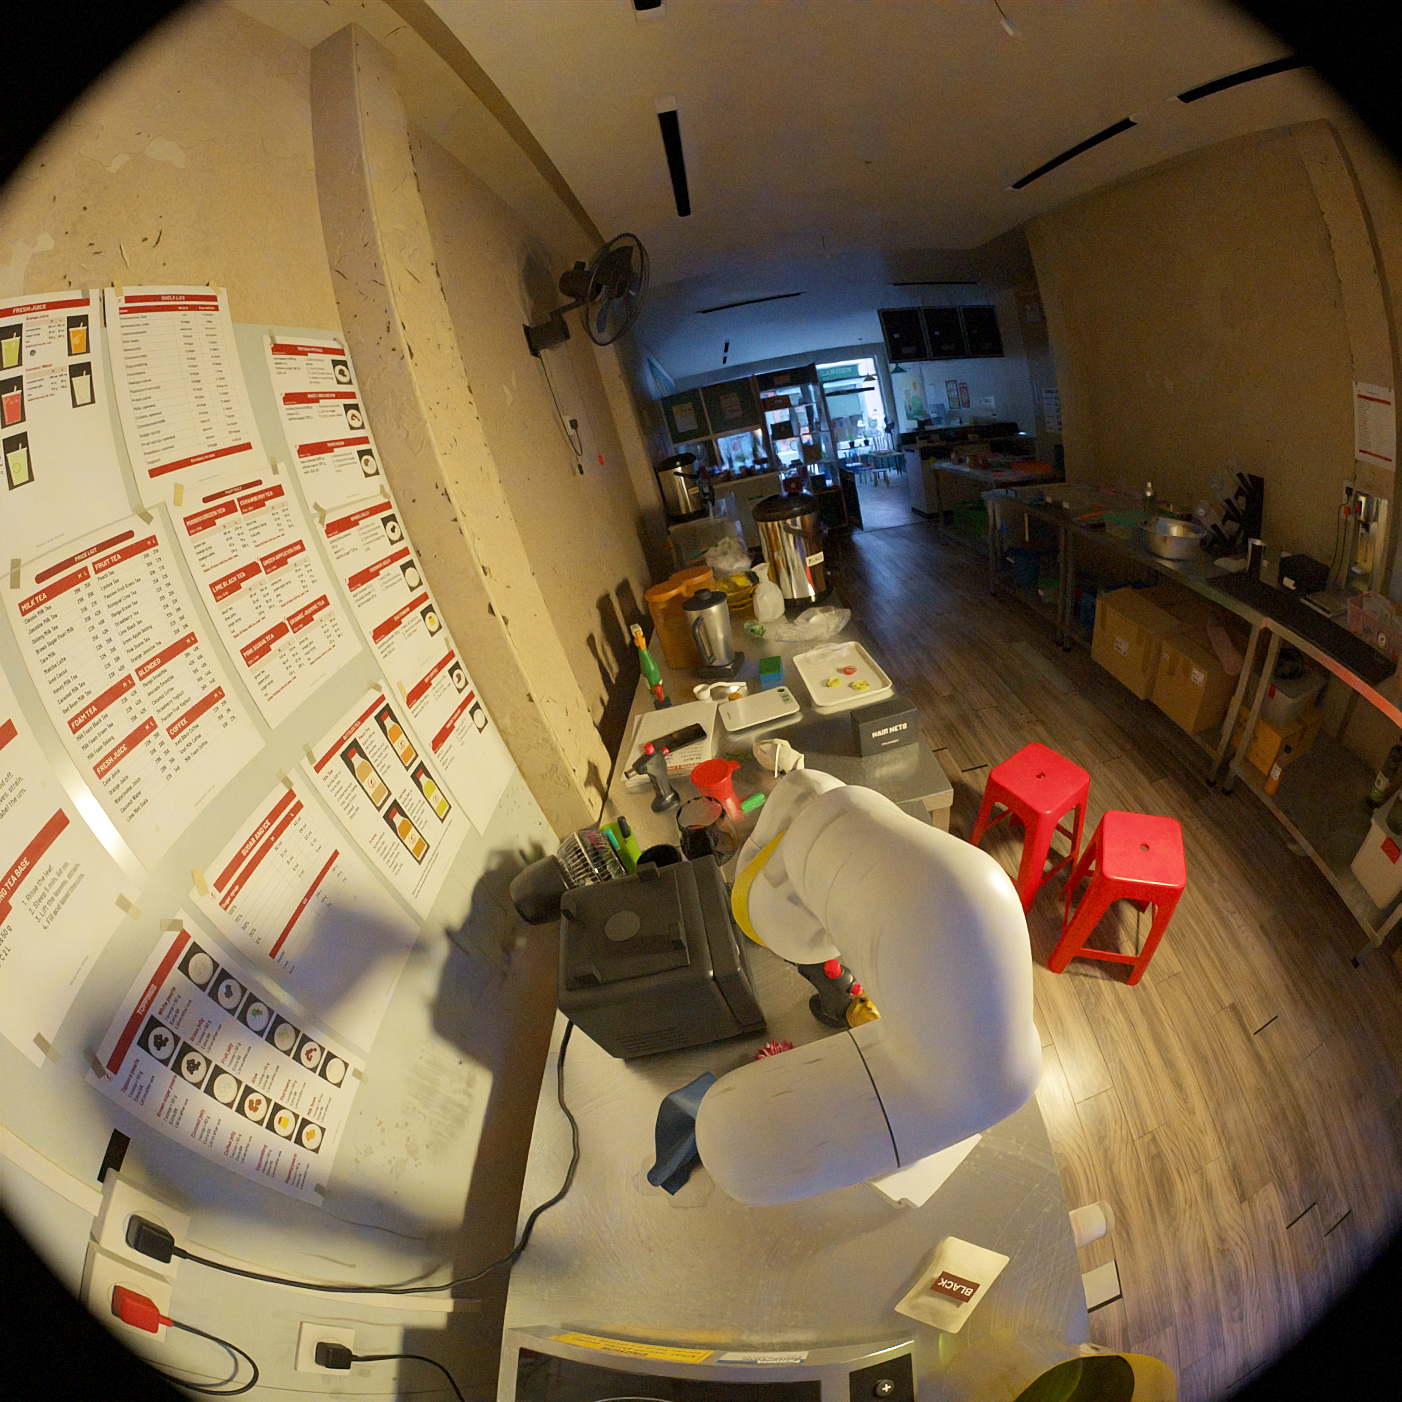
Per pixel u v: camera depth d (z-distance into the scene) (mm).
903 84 696
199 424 323
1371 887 518
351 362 600
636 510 2886
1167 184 801
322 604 556
